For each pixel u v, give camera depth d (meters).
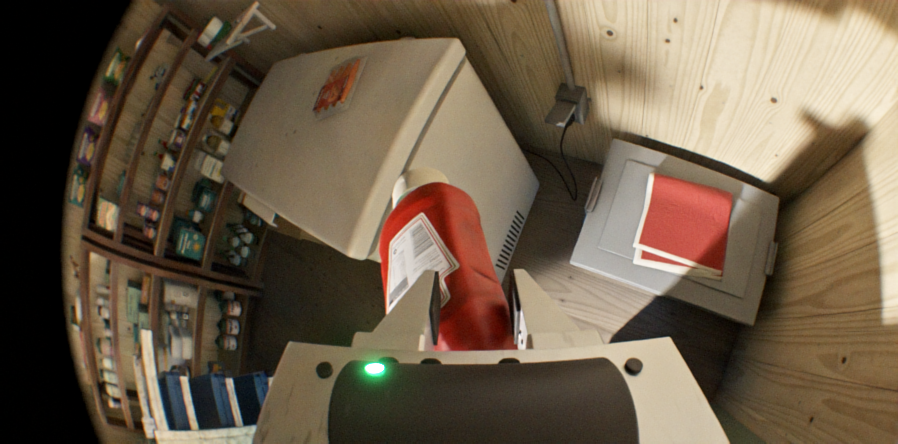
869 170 0.433
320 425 0.070
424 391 0.068
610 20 0.590
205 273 1.226
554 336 0.127
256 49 1.027
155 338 0.810
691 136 0.893
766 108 0.611
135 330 0.706
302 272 1.641
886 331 0.301
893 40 0.182
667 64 0.654
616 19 0.580
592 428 0.067
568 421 0.067
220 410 0.534
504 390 0.072
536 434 0.065
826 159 0.623
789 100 0.539
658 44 0.603
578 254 0.968
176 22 0.505
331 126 0.626
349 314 1.505
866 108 0.381
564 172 1.394
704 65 0.598
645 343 0.114
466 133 0.763
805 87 0.472
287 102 0.719
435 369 0.077
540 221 1.376
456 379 0.073
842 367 0.409
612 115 0.974
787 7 0.326
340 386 0.064
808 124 0.563
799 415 0.495
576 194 1.322
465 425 0.064
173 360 1.054
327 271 1.590
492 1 0.634
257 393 0.707
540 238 1.363
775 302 0.863
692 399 0.092
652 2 0.492
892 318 0.292
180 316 1.103
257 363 1.642
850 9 0.220
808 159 0.675
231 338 1.520
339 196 0.572
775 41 0.418
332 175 0.590
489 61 0.904
